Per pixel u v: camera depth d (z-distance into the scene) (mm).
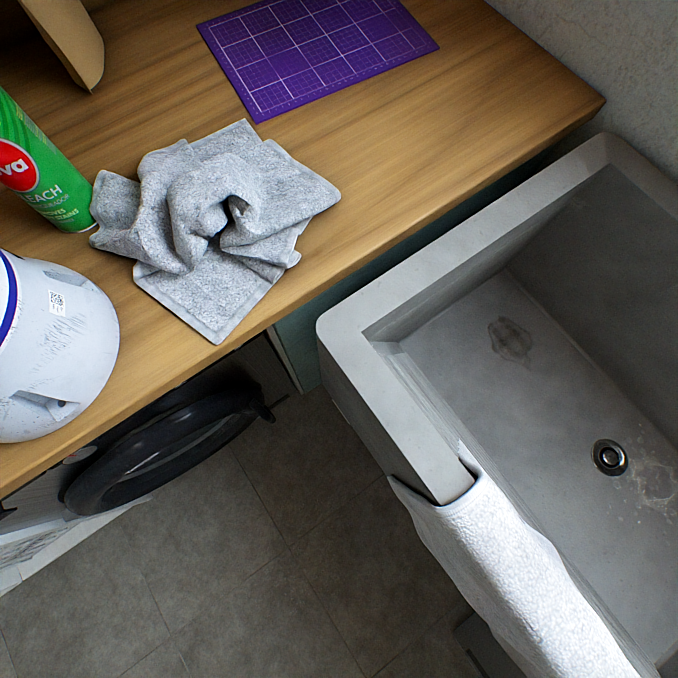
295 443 1220
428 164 455
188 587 1099
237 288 402
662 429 653
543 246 646
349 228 428
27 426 332
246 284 404
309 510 1158
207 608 1083
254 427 1237
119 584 1103
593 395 683
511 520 345
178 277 407
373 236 425
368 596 1087
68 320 333
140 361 383
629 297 562
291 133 472
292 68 503
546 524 619
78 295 355
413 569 1106
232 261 412
